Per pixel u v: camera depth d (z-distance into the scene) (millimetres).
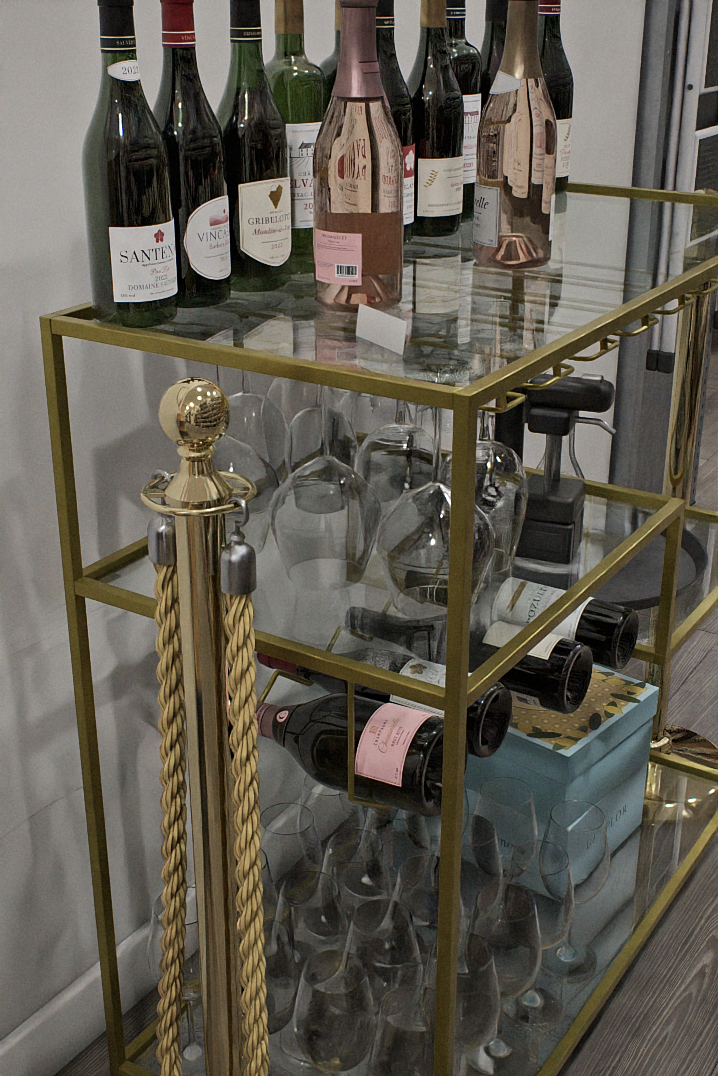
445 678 1161
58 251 1464
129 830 1798
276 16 1395
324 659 1230
